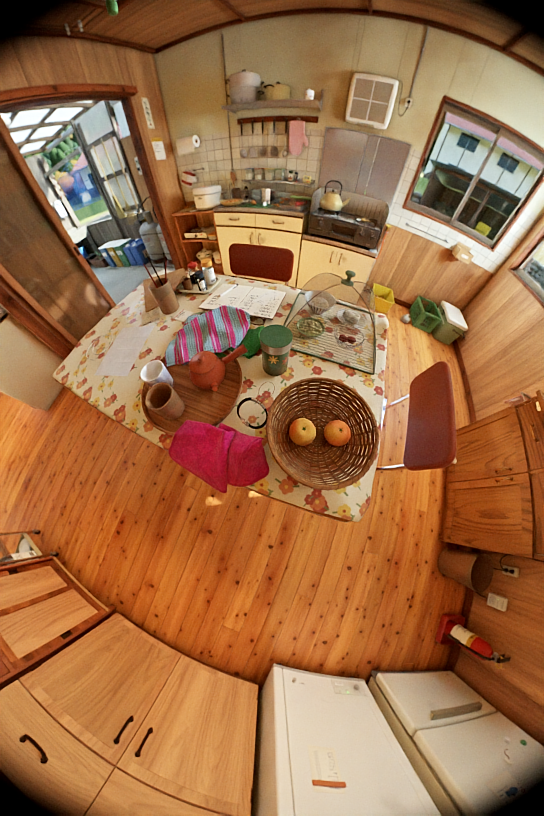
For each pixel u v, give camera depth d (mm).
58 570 598
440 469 1056
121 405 452
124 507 906
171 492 972
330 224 1113
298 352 546
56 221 612
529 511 414
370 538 887
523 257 740
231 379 487
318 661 578
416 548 843
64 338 1082
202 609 700
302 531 912
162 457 1059
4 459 910
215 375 427
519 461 537
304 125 723
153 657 450
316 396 452
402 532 892
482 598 560
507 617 375
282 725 250
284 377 504
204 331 532
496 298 1061
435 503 957
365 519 936
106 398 461
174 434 401
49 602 401
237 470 364
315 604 734
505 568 518
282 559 844
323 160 950
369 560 832
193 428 403
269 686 445
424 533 879
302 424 390
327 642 630
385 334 579
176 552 828
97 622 477
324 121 676
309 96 489
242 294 650
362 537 892
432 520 911
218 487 376
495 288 1066
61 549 725
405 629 627
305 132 782
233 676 522
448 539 775
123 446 1072
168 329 585
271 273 823
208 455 389
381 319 622
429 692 312
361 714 290
